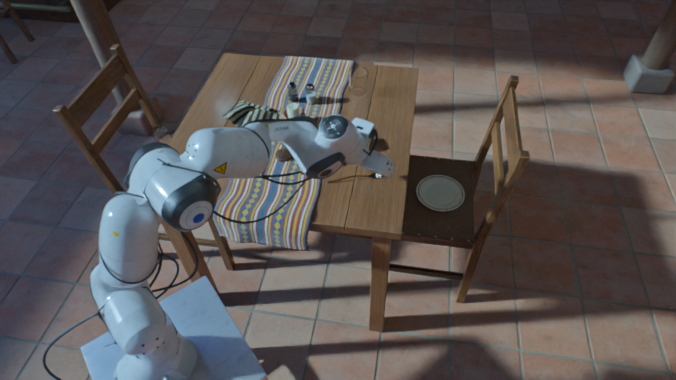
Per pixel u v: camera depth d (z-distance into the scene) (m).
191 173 0.897
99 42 2.378
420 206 1.809
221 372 1.275
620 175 2.509
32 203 2.459
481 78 3.129
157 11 3.848
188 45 3.488
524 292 2.051
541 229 2.278
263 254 2.216
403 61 3.282
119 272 0.924
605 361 1.841
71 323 1.996
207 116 1.746
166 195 0.868
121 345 0.971
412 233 1.723
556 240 2.233
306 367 1.851
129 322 0.970
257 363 1.290
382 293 1.698
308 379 1.817
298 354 1.884
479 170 1.949
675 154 2.609
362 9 3.801
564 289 2.057
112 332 0.983
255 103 1.793
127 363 1.206
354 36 3.522
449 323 1.964
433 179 1.885
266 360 1.871
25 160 2.681
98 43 2.381
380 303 1.755
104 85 1.758
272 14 3.780
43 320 2.007
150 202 0.900
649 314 1.970
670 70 2.876
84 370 1.858
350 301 2.039
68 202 2.459
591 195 2.418
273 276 2.132
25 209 2.432
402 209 1.425
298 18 3.722
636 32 3.479
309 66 1.944
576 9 3.729
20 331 1.975
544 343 1.895
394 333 1.937
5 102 3.056
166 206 0.861
